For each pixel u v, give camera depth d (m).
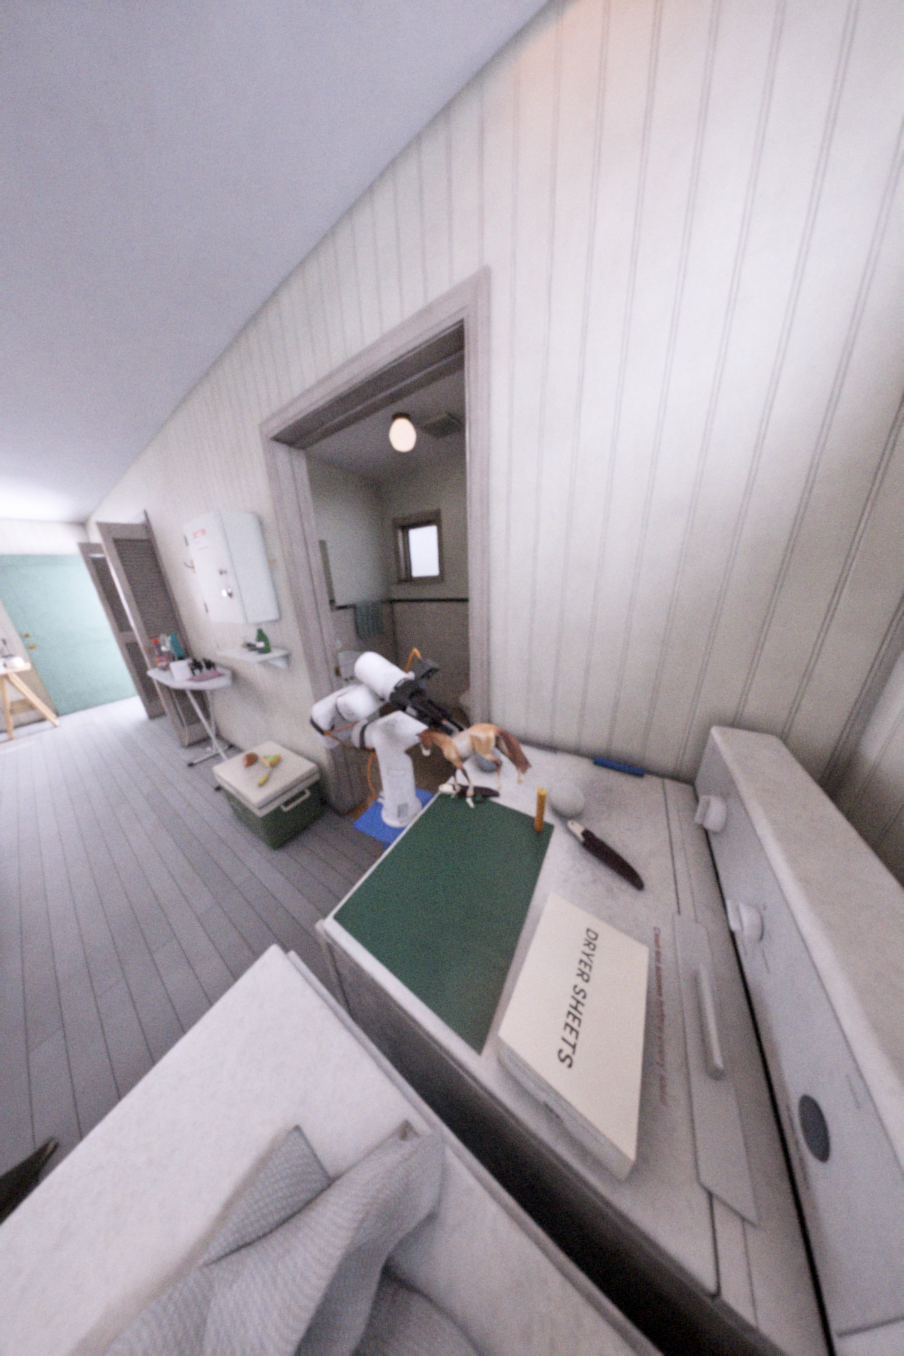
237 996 0.355
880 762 0.495
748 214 0.436
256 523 1.417
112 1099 0.812
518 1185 0.341
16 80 0.488
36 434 1.663
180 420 1.561
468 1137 0.386
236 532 1.350
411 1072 0.435
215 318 1.050
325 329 0.906
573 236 0.549
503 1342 0.178
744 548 0.556
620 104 0.466
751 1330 0.189
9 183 0.628
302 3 0.454
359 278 0.799
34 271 0.823
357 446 2.169
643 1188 0.238
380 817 0.872
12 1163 0.704
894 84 0.340
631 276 0.525
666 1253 0.215
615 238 0.520
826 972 0.245
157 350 1.167
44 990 1.054
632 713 0.756
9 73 0.479
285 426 1.117
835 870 0.321
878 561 0.473
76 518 3.450
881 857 0.464
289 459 1.269
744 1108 0.273
